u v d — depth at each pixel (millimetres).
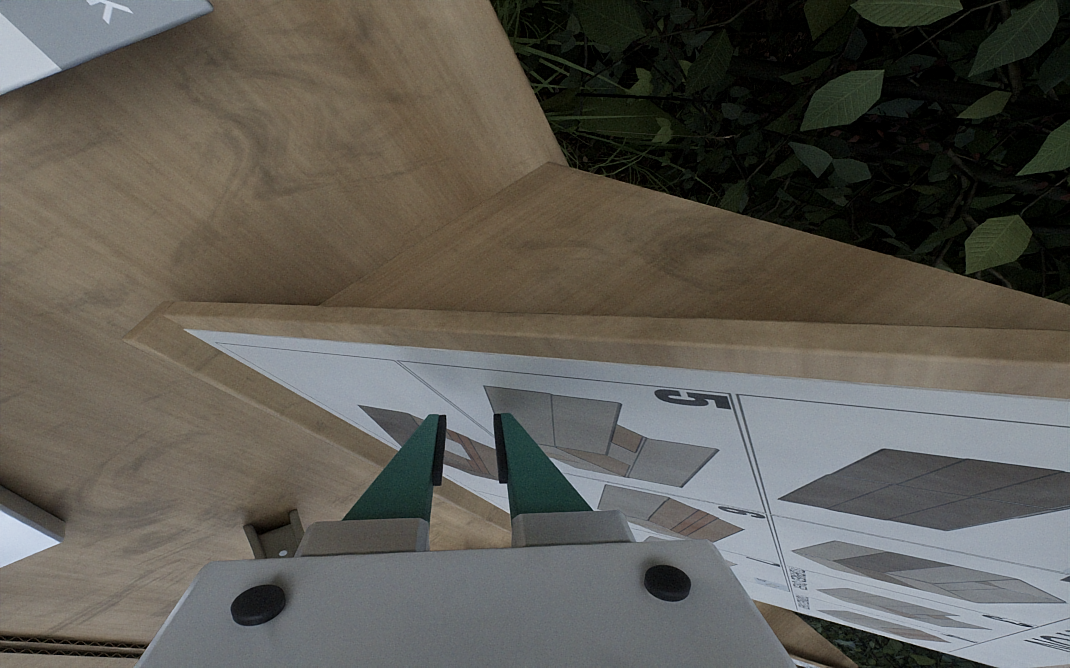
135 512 248
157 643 62
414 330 126
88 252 179
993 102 487
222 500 271
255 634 64
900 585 212
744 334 91
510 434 138
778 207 909
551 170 243
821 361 85
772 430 114
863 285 139
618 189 212
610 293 171
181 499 257
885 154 793
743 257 162
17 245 168
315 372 189
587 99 936
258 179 192
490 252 214
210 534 280
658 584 71
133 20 129
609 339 101
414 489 110
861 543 174
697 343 93
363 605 68
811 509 157
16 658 254
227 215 194
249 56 170
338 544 89
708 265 164
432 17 191
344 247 225
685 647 64
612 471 187
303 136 192
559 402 139
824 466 123
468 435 205
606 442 158
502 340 116
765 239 164
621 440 152
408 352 140
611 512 100
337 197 211
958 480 108
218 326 175
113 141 165
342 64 185
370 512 101
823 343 84
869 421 97
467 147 227
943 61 481
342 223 218
